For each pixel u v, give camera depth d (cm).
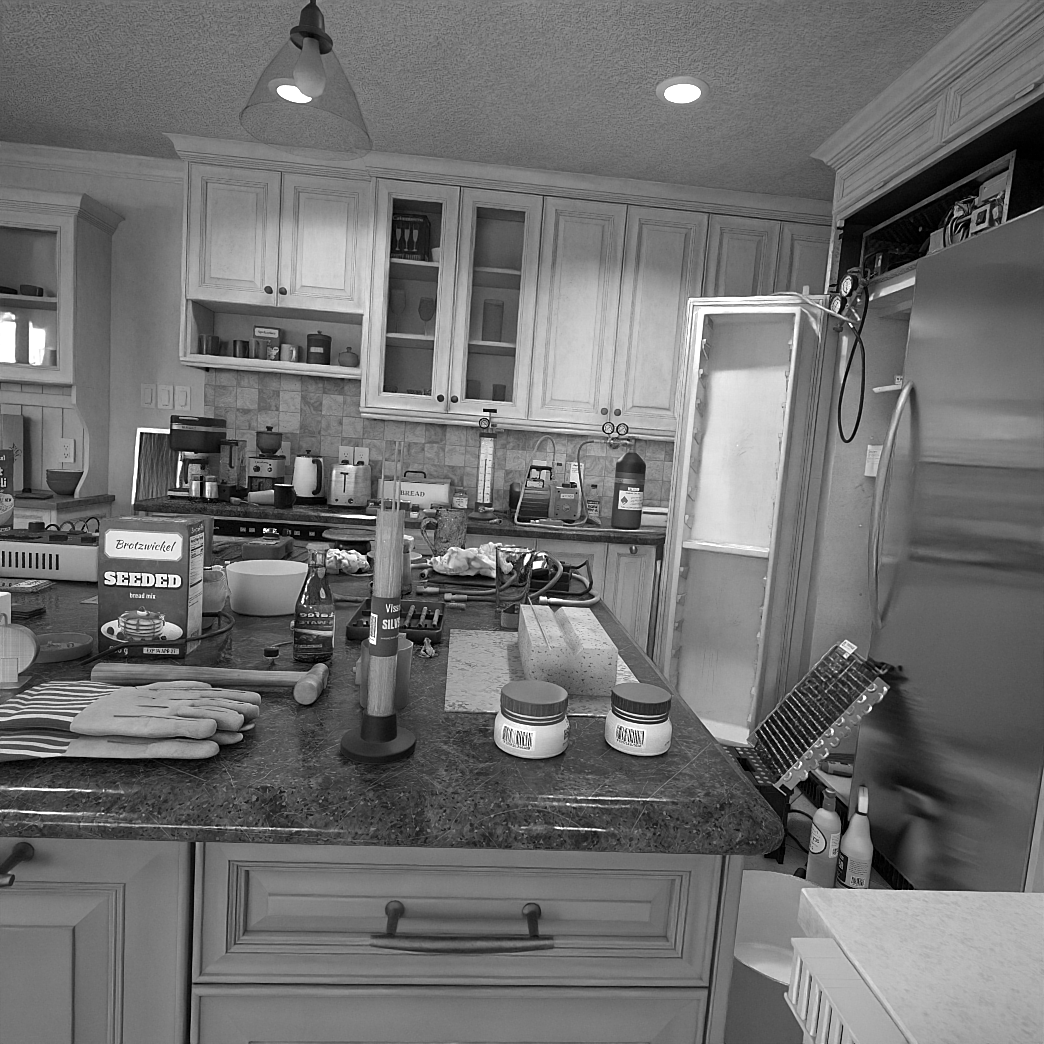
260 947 63.1
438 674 94.1
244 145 289.0
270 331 319.1
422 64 219.3
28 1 201.4
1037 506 154.9
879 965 43.8
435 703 83.5
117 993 62.5
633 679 97.2
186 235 295.2
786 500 262.2
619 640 118.4
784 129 243.7
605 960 65.8
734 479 269.7
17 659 79.9
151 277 323.8
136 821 57.8
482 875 65.1
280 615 117.6
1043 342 156.3
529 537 279.2
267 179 295.7
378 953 63.9
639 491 298.9
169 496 296.5
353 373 306.9
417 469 342.1
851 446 256.5
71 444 325.9
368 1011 64.8
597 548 285.3
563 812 62.3
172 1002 63.1
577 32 196.6
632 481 297.1
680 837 61.7
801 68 206.0
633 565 287.0
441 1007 65.3
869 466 254.7
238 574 115.0
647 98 229.7
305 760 66.5
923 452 195.6
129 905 61.5
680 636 282.1
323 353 312.6
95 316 311.4
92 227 304.5
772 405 262.2
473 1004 65.5
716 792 66.2
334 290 303.0
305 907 62.9
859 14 179.9
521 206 300.1
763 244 310.6
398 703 80.1
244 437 334.0
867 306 236.7
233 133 281.2
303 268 300.5
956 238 202.5
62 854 60.9
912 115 207.6
